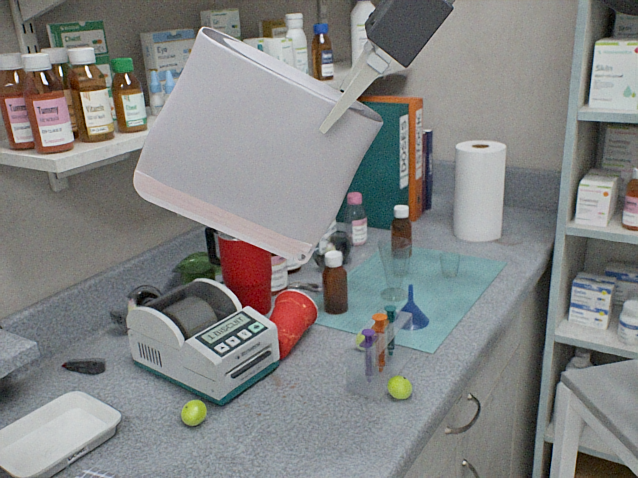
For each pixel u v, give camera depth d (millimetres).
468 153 1378
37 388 982
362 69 534
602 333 1410
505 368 1315
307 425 867
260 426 870
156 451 833
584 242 1569
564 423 937
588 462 1584
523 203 1644
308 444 831
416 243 1453
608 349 1365
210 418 892
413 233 1512
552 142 1574
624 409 841
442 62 1648
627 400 858
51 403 896
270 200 629
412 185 1549
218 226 649
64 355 1069
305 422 873
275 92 561
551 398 1525
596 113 1211
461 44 1606
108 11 1068
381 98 1558
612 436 823
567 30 1467
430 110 1712
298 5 1521
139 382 984
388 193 1500
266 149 592
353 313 1152
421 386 938
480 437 1229
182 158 603
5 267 984
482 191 1398
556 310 1391
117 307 1162
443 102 1685
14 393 973
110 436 857
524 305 1371
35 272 1030
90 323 1115
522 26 1515
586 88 1266
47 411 888
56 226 1050
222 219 645
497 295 1195
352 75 618
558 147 1571
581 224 1322
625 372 919
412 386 939
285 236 659
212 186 622
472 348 1028
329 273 1324
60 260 1067
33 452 839
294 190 620
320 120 576
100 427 881
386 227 1537
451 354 1014
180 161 605
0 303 987
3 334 946
